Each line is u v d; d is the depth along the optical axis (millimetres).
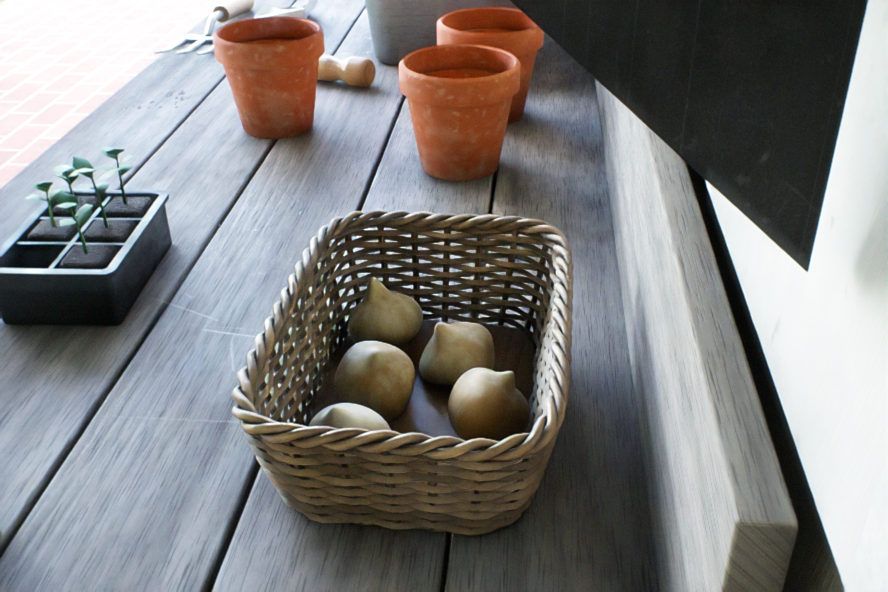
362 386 532
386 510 466
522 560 465
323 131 969
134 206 714
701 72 263
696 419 369
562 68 1140
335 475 484
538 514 493
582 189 840
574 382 592
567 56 1182
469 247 628
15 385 596
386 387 531
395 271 637
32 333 648
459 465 430
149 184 860
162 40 4399
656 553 459
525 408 523
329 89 1083
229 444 544
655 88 267
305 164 896
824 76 260
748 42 257
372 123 987
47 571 463
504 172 874
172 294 696
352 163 896
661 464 455
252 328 650
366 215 624
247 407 448
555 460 529
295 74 916
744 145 273
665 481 440
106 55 4203
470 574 458
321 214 802
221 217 802
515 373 588
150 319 662
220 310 671
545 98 1048
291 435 430
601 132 950
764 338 376
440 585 456
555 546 473
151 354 624
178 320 660
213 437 550
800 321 337
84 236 674
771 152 273
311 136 958
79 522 491
